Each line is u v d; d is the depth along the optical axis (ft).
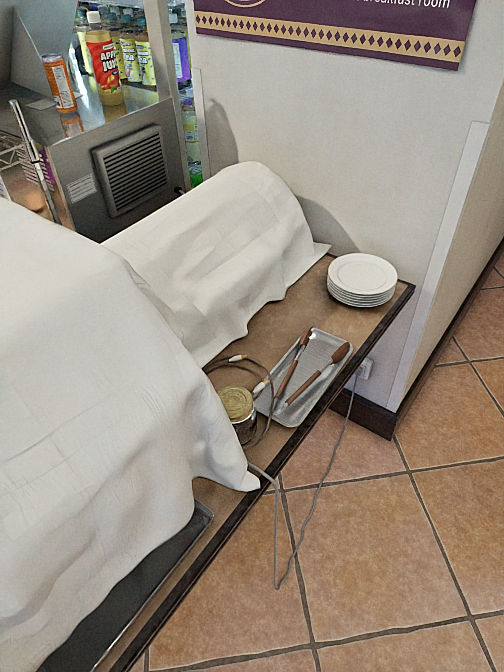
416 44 2.961
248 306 3.457
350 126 3.564
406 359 4.630
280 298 3.678
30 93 4.400
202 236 3.323
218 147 4.504
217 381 3.176
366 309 3.674
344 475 5.189
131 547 2.067
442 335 6.099
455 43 2.826
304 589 4.362
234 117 4.179
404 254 3.940
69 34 4.533
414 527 4.747
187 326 3.074
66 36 4.526
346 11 3.097
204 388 2.005
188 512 2.305
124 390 1.758
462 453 5.348
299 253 4.067
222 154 4.526
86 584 1.872
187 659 3.984
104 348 1.724
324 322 3.577
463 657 3.939
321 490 5.067
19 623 1.586
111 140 3.886
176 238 3.229
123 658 2.039
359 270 3.798
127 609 2.173
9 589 1.459
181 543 2.387
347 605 4.248
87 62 5.175
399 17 2.928
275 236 3.651
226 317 3.212
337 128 3.638
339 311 3.665
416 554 4.555
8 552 1.434
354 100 3.427
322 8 3.175
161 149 4.277
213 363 3.299
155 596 2.214
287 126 3.901
